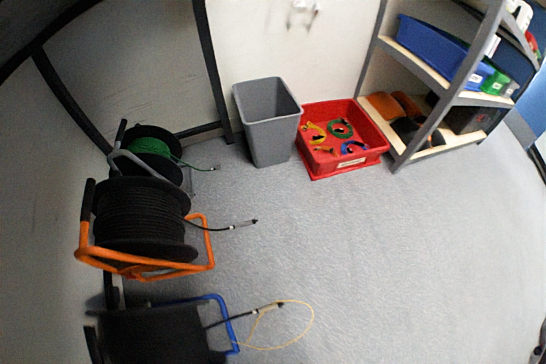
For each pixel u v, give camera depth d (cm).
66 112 44.6
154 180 47.1
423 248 72.1
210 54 54.1
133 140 62.6
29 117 24.6
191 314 41.3
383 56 79.9
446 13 51.7
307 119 101.3
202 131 84.6
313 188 85.8
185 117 82.8
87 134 56.2
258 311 60.4
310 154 79.0
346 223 78.2
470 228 75.5
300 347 55.4
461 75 37.6
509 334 39.1
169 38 48.9
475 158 100.6
